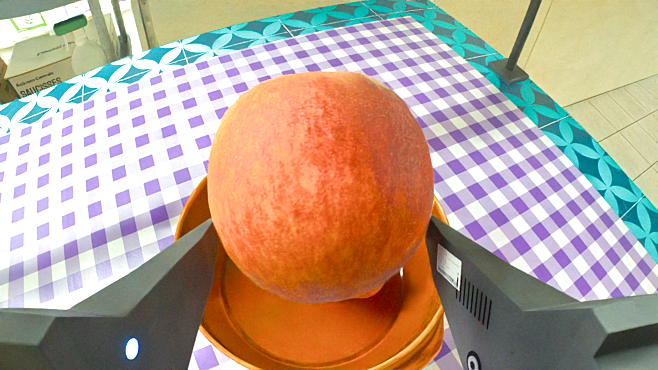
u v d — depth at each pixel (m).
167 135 0.486
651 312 0.050
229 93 0.546
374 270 0.099
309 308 0.356
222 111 0.521
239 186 0.093
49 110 0.507
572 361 0.056
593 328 0.051
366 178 0.091
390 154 0.095
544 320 0.065
